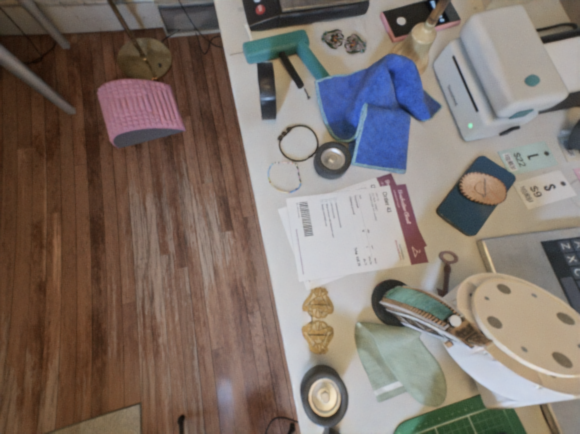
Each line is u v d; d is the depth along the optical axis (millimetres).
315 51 481
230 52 470
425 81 476
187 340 1010
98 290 1041
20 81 1259
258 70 361
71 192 1137
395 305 317
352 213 401
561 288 376
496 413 342
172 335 1012
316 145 431
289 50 460
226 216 1146
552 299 276
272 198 402
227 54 468
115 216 1120
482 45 383
